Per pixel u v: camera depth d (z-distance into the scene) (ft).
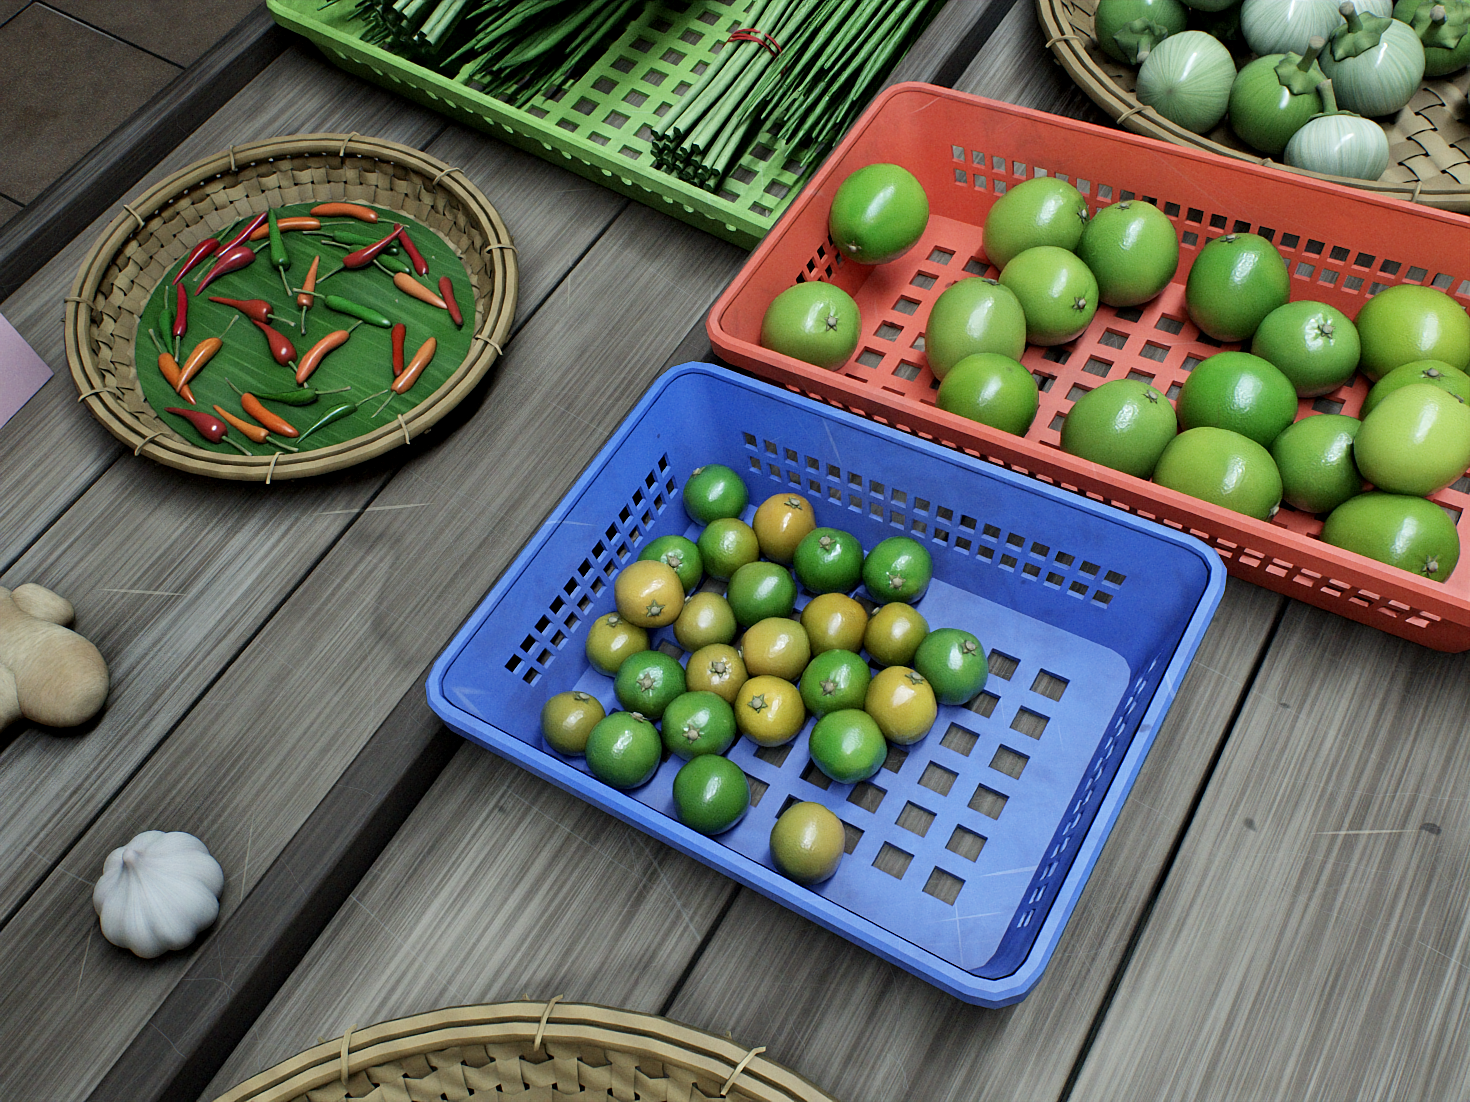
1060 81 2.551
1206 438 1.849
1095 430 1.895
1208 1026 1.574
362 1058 1.543
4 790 2.180
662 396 1.962
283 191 2.794
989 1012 1.617
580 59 3.016
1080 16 2.609
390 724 1.840
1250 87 2.265
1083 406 1.917
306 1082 1.537
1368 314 1.970
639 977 1.697
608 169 2.660
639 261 2.736
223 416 2.521
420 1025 1.557
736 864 1.534
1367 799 1.700
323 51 2.957
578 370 2.600
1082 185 2.386
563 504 1.860
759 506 1.982
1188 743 1.774
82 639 2.213
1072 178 2.205
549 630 1.873
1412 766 1.716
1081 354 2.154
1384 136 2.167
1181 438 1.877
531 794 1.860
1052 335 2.091
